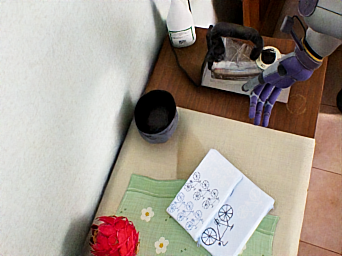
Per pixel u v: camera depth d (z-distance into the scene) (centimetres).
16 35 65.1
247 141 97.8
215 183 92.7
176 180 97.0
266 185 91.3
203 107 106.9
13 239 72.6
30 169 73.9
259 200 88.7
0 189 67.4
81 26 81.9
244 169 94.5
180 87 111.9
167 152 101.6
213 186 92.5
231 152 97.5
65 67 79.0
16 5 64.1
